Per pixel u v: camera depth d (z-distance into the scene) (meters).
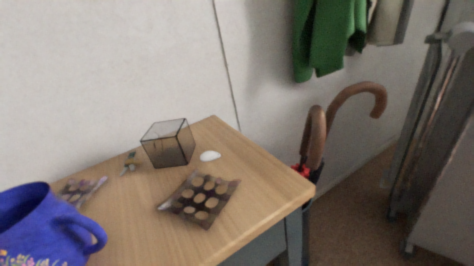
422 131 0.768
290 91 0.768
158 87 0.524
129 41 0.454
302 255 0.842
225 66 0.594
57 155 0.473
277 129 0.818
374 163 1.380
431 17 1.065
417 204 0.827
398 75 1.141
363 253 0.944
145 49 0.476
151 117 0.547
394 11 0.655
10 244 0.206
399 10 0.650
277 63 0.684
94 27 0.415
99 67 0.446
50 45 0.393
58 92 0.428
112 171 0.467
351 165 1.310
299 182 0.336
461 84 0.684
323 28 0.546
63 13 0.385
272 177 0.357
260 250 0.354
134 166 0.458
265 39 0.624
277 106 0.766
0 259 0.206
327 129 0.491
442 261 0.863
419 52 1.155
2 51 0.366
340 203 1.180
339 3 0.498
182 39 0.507
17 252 0.212
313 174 0.594
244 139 0.474
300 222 0.390
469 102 0.563
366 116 1.149
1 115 0.399
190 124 0.593
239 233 0.281
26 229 0.213
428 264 0.863
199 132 0.543
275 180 0.350
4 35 0.359
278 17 0.616
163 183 0.399
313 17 0.597
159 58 0.498
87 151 0.502
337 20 0.516
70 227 0.252
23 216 0.279
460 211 0.673
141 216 0.340
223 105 0.645
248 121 0.724
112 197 0.393
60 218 0.229
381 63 1.004
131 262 0.276
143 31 0.459
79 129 0.474
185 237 0.292
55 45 0.397
